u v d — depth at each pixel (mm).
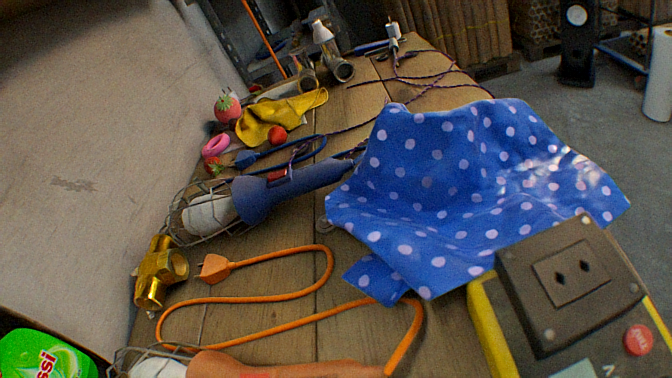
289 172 366
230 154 607
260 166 519
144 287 333
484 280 189
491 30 1753
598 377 110
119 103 454
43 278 250
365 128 476
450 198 295
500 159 302
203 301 335
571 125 1347
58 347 191
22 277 222
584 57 1378
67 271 286
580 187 240
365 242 255
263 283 329
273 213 412
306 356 248
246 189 365
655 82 973
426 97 476
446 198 294
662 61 874
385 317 249
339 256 317
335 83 660
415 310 243
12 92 246
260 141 586
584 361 120
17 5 222
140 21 546
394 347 226
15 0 208
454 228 272
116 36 466
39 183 277
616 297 116
